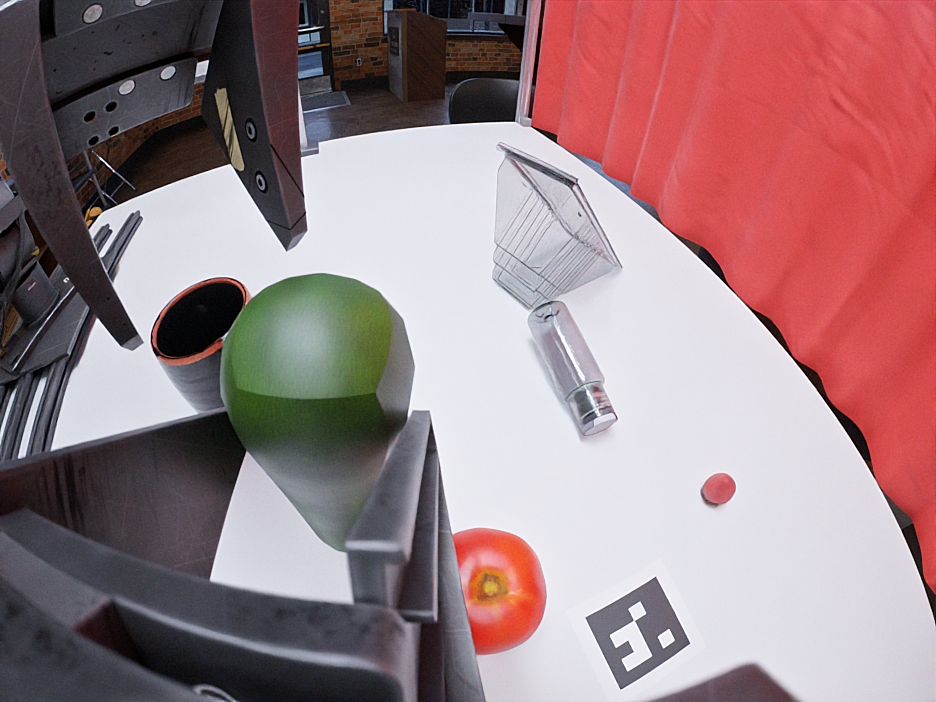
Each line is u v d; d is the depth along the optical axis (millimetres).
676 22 313
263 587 174
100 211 1897
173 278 348
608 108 516
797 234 282
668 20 333
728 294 375
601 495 227
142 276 351
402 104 3652
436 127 665
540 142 635
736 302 367
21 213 176
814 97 206
